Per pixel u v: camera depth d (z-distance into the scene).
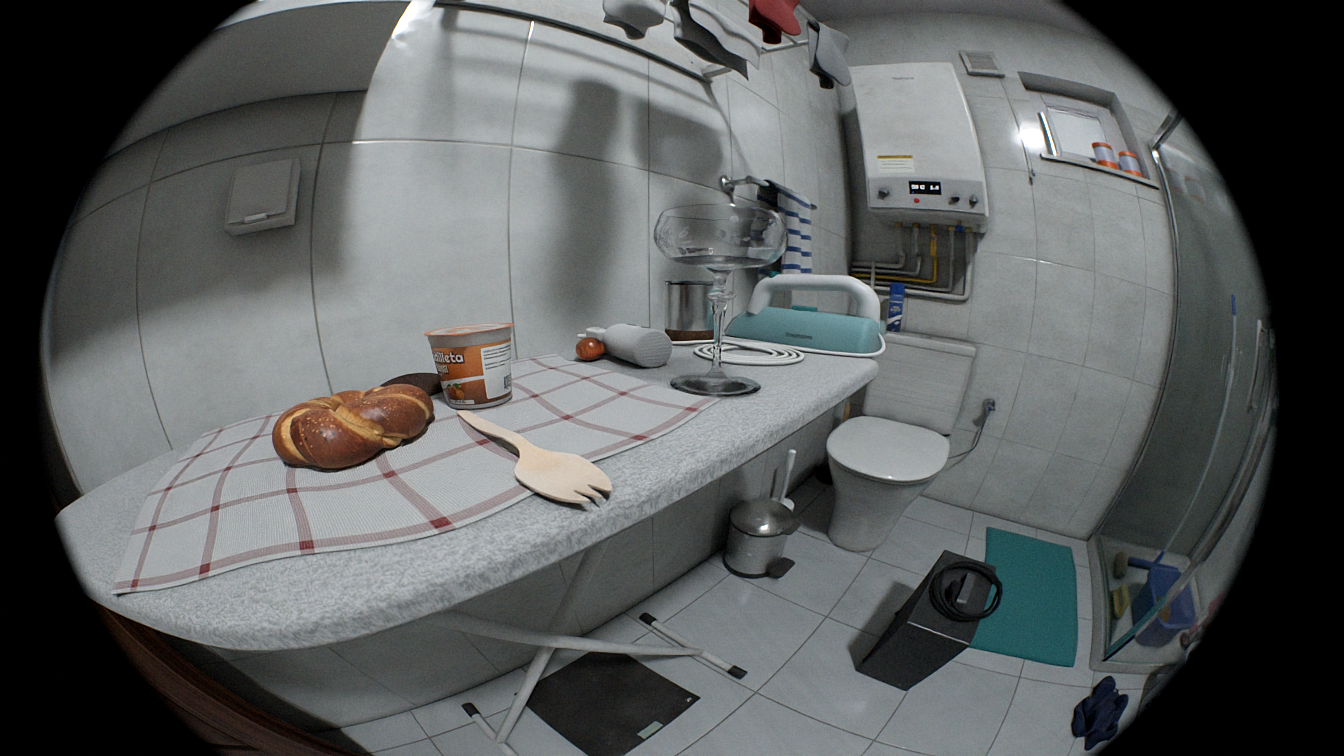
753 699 0.561
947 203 0.777
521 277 0.471
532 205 0.444
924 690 0.465
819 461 1.625
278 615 0.060
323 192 0.253
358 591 0.084
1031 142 0.584
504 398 0.272
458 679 0.525
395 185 0.311
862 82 0.742
